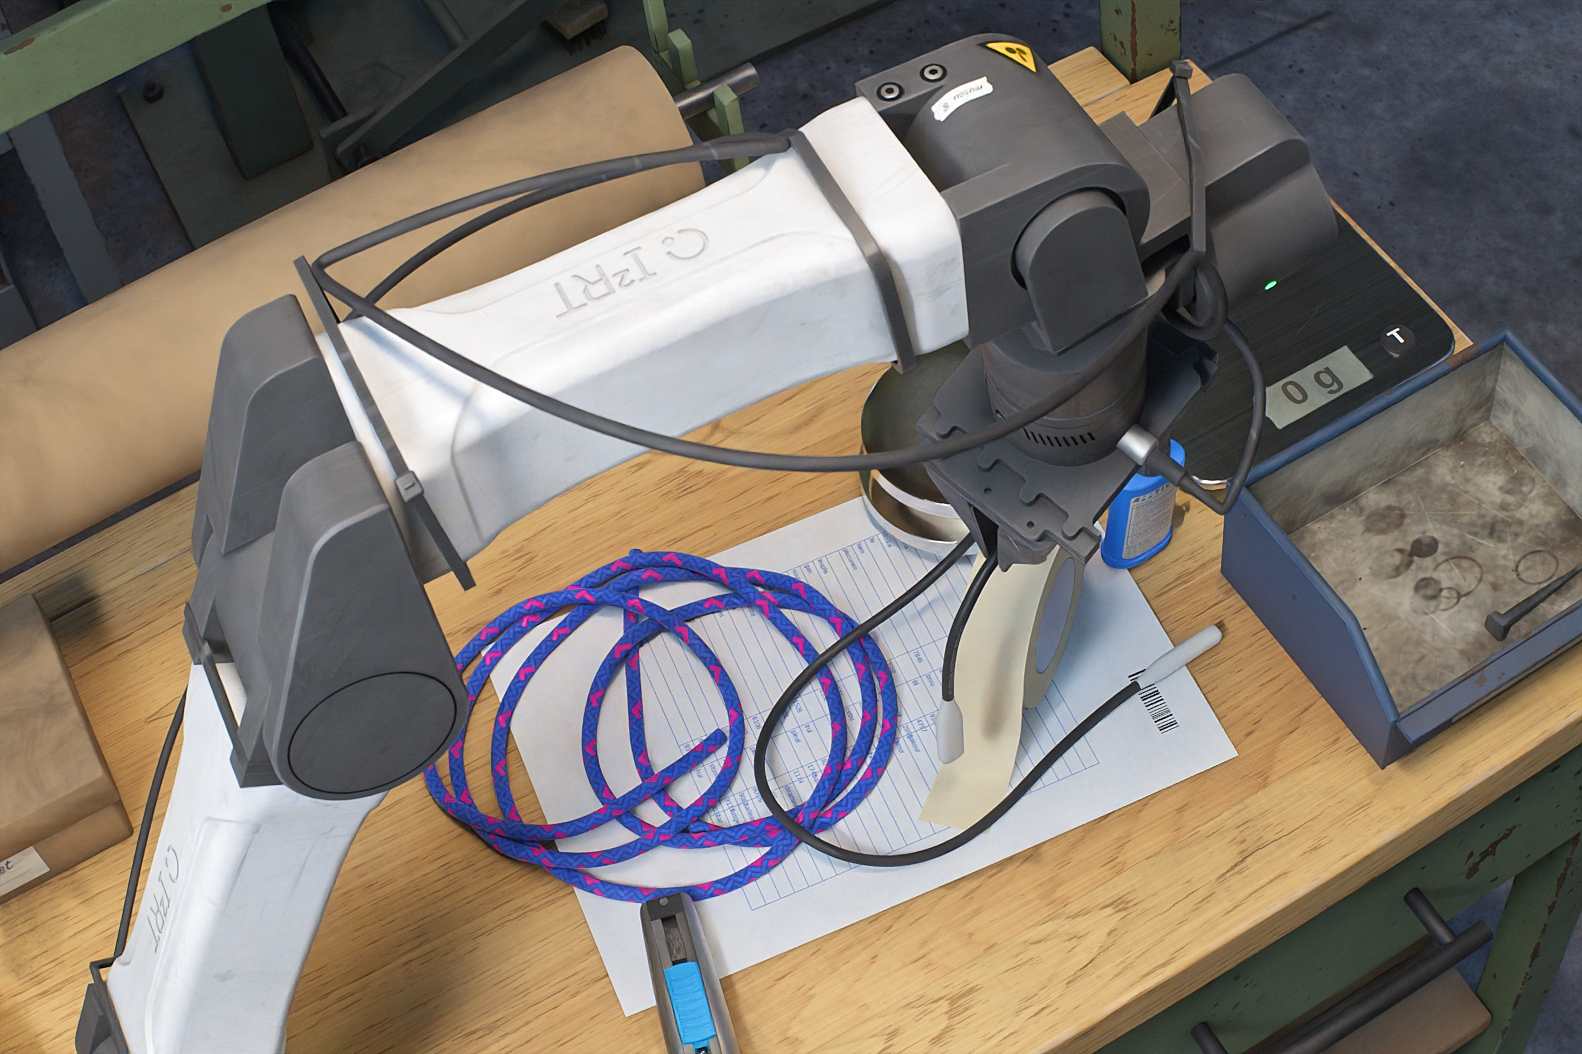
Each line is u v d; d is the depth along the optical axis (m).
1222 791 1.024
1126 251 0.689
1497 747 1.021
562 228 1.031
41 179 2.228
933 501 1.070
